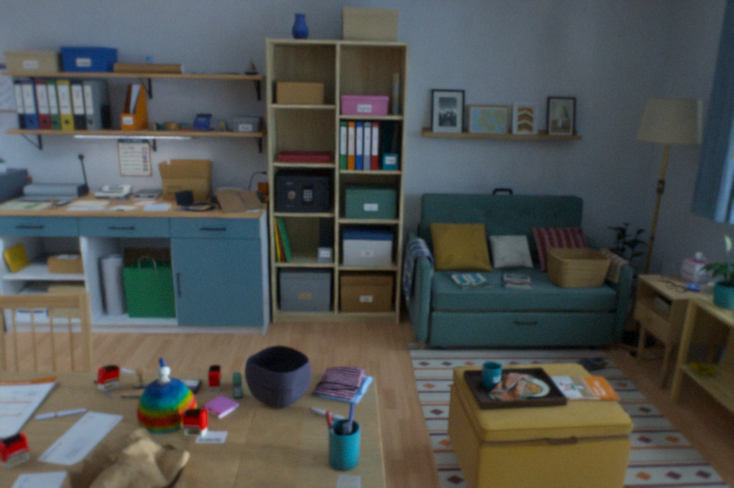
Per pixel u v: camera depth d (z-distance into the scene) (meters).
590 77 3.980
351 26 3.499
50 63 3.579
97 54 3.581
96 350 3.509
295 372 1.546
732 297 2.732
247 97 3.924
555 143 4.101
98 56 3.585
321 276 3.942
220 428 1.521
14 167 3.990
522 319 3.519
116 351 3.503
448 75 3.938
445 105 3.962
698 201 3.223
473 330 3.526
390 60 3.868
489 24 3.854
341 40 3.845
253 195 3.731
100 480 1.197
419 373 3.322
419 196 4.171
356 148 3.692
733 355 2.996
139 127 3.761
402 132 3.705
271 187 3.709
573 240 3.923
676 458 2.584
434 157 4.095
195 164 3.963
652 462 2.555
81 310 2.138
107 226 3.514
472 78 3.950
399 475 2.452
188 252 3.582
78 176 4.027
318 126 3.972
